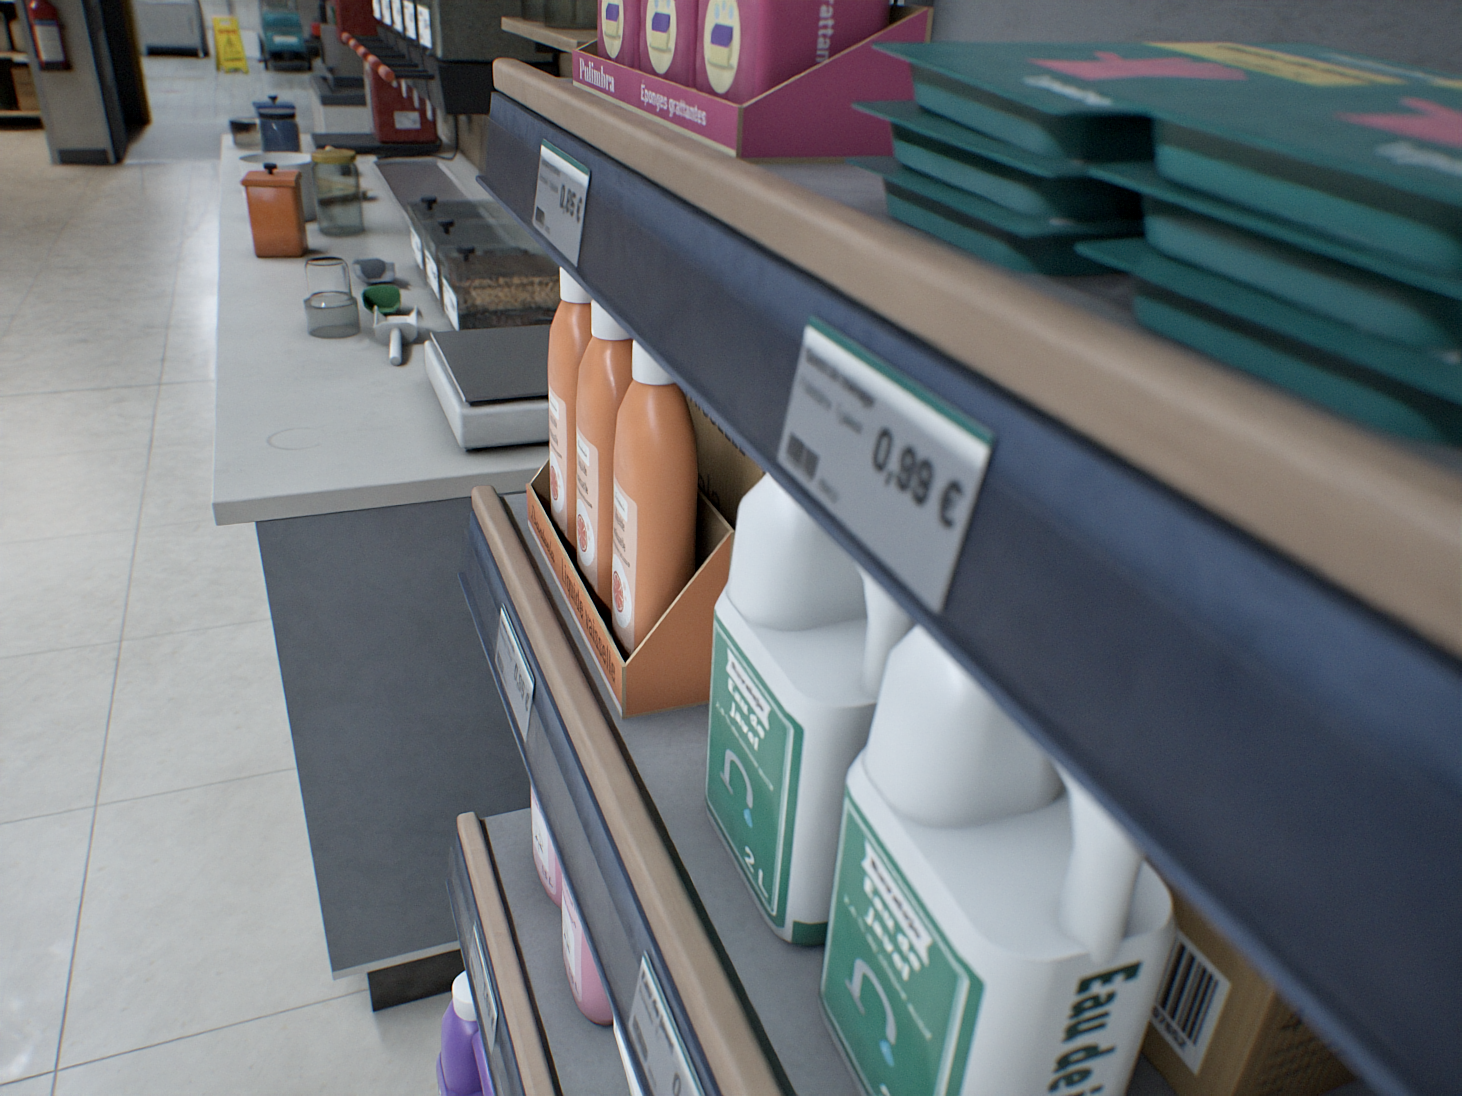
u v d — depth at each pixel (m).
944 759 0.444
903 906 0.453
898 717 0.456
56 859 1.972
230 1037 1.671
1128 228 0.383
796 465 0.419
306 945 1.831
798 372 0.417
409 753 1.517
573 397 0.883
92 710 2.350
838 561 0.578
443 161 3.303
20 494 3.218
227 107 10.508
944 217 0.429
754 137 0.576
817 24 0.574
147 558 2.927
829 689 0.540
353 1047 1.667
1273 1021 0.481
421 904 1.647
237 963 1.792
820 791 0.548
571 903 0.979
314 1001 1.735
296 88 12.073
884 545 0.362
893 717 0.459
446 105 2.178
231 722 2.337
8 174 7.249
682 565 0.754
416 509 1.358
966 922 0.413
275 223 2.189
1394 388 0.264
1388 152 0.265
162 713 2.353
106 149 7.683
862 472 0.375
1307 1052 0.509
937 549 0.335
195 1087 1.596
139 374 4.128
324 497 1.306
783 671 0.552
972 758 0.443
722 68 0.612
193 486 3.319
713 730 0.651
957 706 0.436
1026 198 0.387
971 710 0.435
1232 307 0.292
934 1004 0.437
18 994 1.720
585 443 0.828
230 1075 1.616
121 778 2.167
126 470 3.394
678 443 0.715
